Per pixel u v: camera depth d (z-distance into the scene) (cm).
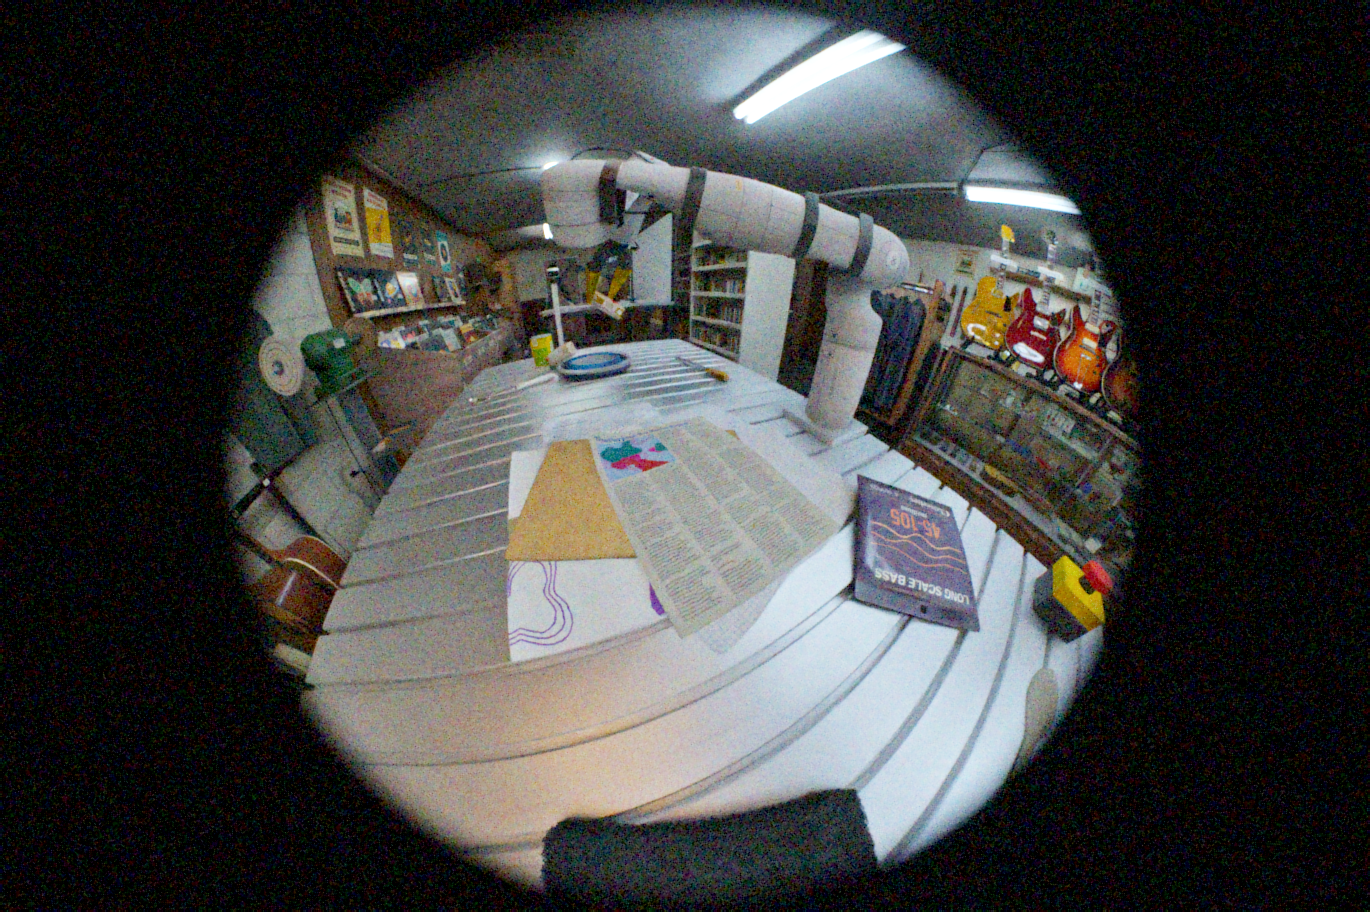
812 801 6.0
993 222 75.3
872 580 18.1
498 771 6.7
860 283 27.5
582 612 17.2
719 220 21.7
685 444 36.0
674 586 19.4
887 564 18.8
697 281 198.0
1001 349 81.9
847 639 15.0
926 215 120.2
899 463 34.6
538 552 21.0
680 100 63.1
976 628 12.2
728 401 51.2
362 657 8.6
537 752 8.5
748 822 5.4
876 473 32.4
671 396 52.6
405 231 90.7
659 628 17.7
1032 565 15.1
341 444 59.8
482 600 16.5
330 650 7.3
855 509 26.7
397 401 94.2
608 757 9.0
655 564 20.8
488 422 43.2
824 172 117.0
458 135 50.7
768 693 12.5
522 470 31.0
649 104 65.6
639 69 40.9
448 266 172.0
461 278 208.9
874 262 22.8
